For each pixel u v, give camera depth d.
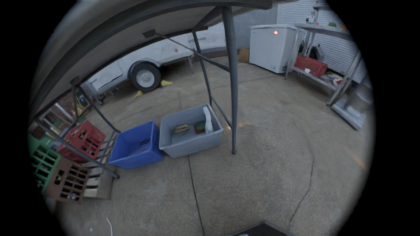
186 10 0.178
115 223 0.338
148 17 0.099
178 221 0.366
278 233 0.160
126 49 0.413
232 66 0.224
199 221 0.358
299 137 0.538
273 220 0.285
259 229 0.238
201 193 0.459
